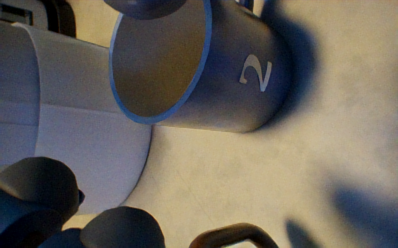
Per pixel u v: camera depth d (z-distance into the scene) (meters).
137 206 0.309
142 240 0.069
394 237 0.162
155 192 0.293
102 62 0.290
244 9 0.173
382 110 0.170
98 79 0.273
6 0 0.388
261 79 0.175
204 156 0.255
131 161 0.293
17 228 0.070
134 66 0.204
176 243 0.269
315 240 0.190
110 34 0.367
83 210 0.304
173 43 0.221
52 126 0.236
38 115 0.232
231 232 0.159
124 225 0.069
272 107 0.199
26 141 0.228
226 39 0.147
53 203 0.079
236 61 0.155
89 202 0.293
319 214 0.189
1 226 0.068
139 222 0.071
